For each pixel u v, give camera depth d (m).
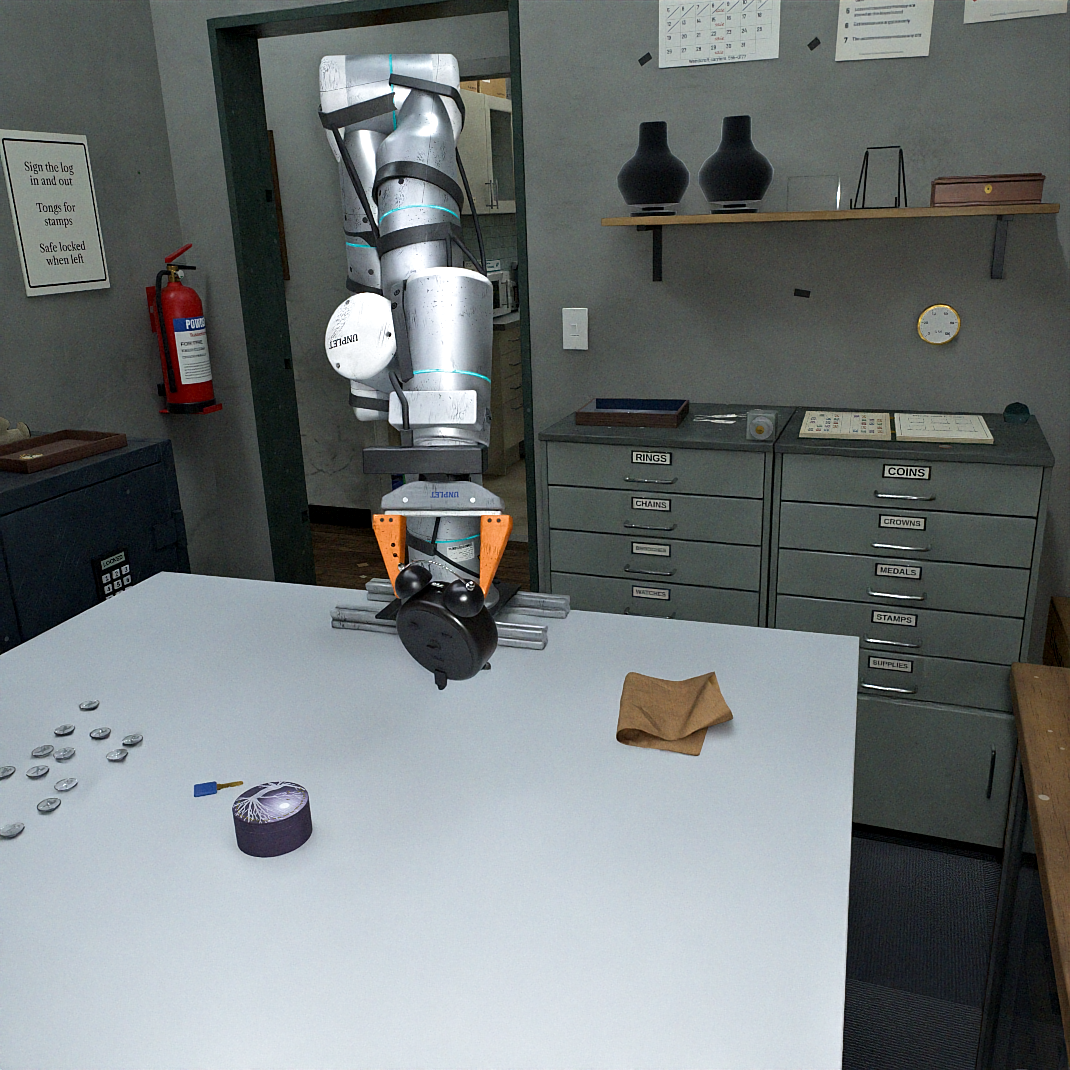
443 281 1.064
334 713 1.335
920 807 2.370
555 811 1.100
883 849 2.426
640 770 1.174
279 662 1.495
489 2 2.699
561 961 0.880
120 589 2.286
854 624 2.311
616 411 2.636
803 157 2.469
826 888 0.961
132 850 1.057
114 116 2.895
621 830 1.062
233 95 3.031
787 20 2.391
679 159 2.480
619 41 2.542
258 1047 0.799
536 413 2.935
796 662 1.436
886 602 2.269
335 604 1.712
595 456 2.419
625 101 2.581
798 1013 0.814
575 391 2.870
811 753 1.197
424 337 1.062
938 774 2.329
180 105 3.055
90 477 2.197
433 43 4.224
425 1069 0.773
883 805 2.403
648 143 2.477
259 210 3.192
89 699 1.399
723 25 2.441
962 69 2.293
